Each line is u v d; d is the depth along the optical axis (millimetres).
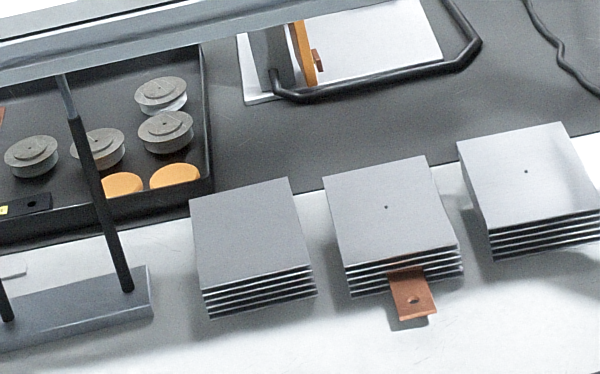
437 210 1114
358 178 1185
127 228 1271
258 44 1399
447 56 1409
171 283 1176
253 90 1433
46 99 1549
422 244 1078
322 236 1181
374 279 1086
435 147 1262
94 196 1114
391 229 1107
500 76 1346
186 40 803
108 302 1151
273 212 1172
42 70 813
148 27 809
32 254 1273
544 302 1033
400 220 1114
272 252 1120
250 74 1467
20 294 1219
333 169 1272
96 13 797
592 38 1367
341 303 1093
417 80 1380
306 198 1240
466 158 1171
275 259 1110
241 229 1161
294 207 1170
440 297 1069
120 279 1152
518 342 1001
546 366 971
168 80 1457
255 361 1056
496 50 1394
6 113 1543
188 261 1199
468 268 1092
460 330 1028
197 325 1115
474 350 1005
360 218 1131
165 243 1233
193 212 1203
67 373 1102
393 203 1138
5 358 1140
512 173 1134
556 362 972
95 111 1492
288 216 1160
